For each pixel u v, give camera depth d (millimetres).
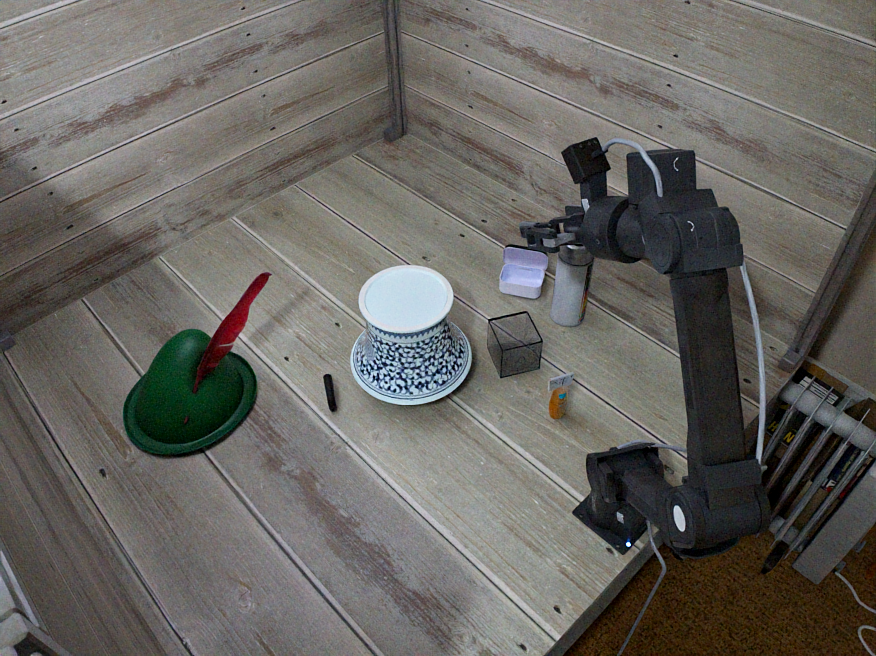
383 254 1499
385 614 958
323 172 1730
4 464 656
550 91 1386
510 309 1368
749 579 1776
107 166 1329
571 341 1303
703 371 644
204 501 1093
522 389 1228
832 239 1090
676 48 1125
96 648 492
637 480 860
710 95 1124
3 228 1243
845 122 977
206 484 1115
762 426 638
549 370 1256
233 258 1511
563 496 1077
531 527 1042
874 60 901
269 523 1063
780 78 1018
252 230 1578
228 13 1337
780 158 1088
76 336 1363
